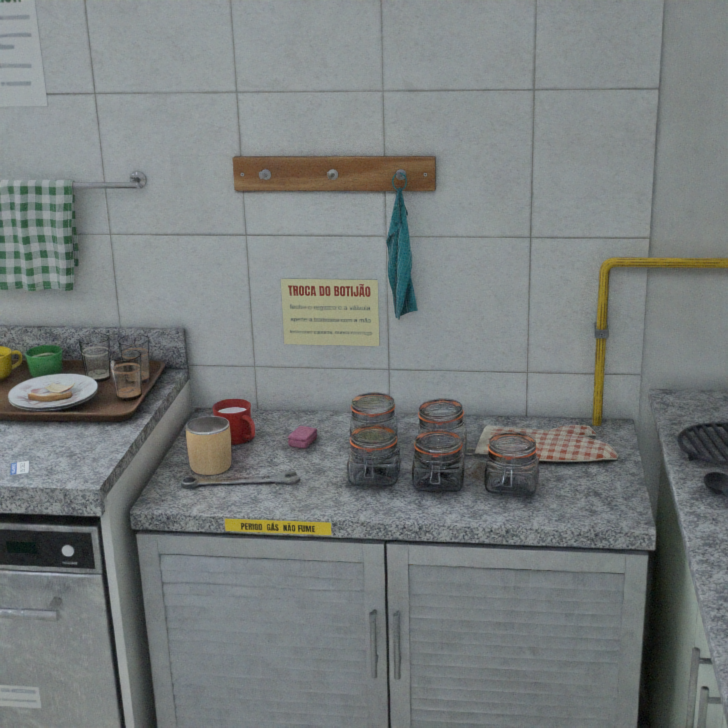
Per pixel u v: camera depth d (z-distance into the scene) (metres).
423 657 2.262
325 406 2.644
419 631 2.245
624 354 2.511
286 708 2.343
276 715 2.356
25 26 2.417
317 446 2.469
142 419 2.374
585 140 2.359
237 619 2.279
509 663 2.240
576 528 2.120
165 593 2.279
